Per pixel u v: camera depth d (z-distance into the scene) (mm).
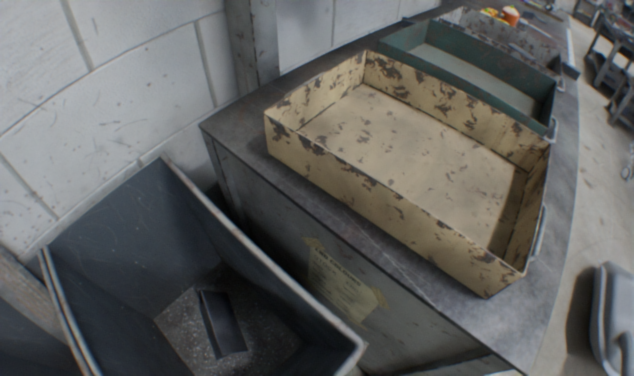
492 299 287
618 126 2073
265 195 491
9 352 379
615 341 669
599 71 2530
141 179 529
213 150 492
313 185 390
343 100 505
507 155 418
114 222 522
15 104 273
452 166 410
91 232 483
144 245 625
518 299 283
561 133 484
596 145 1821
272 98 514
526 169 404
